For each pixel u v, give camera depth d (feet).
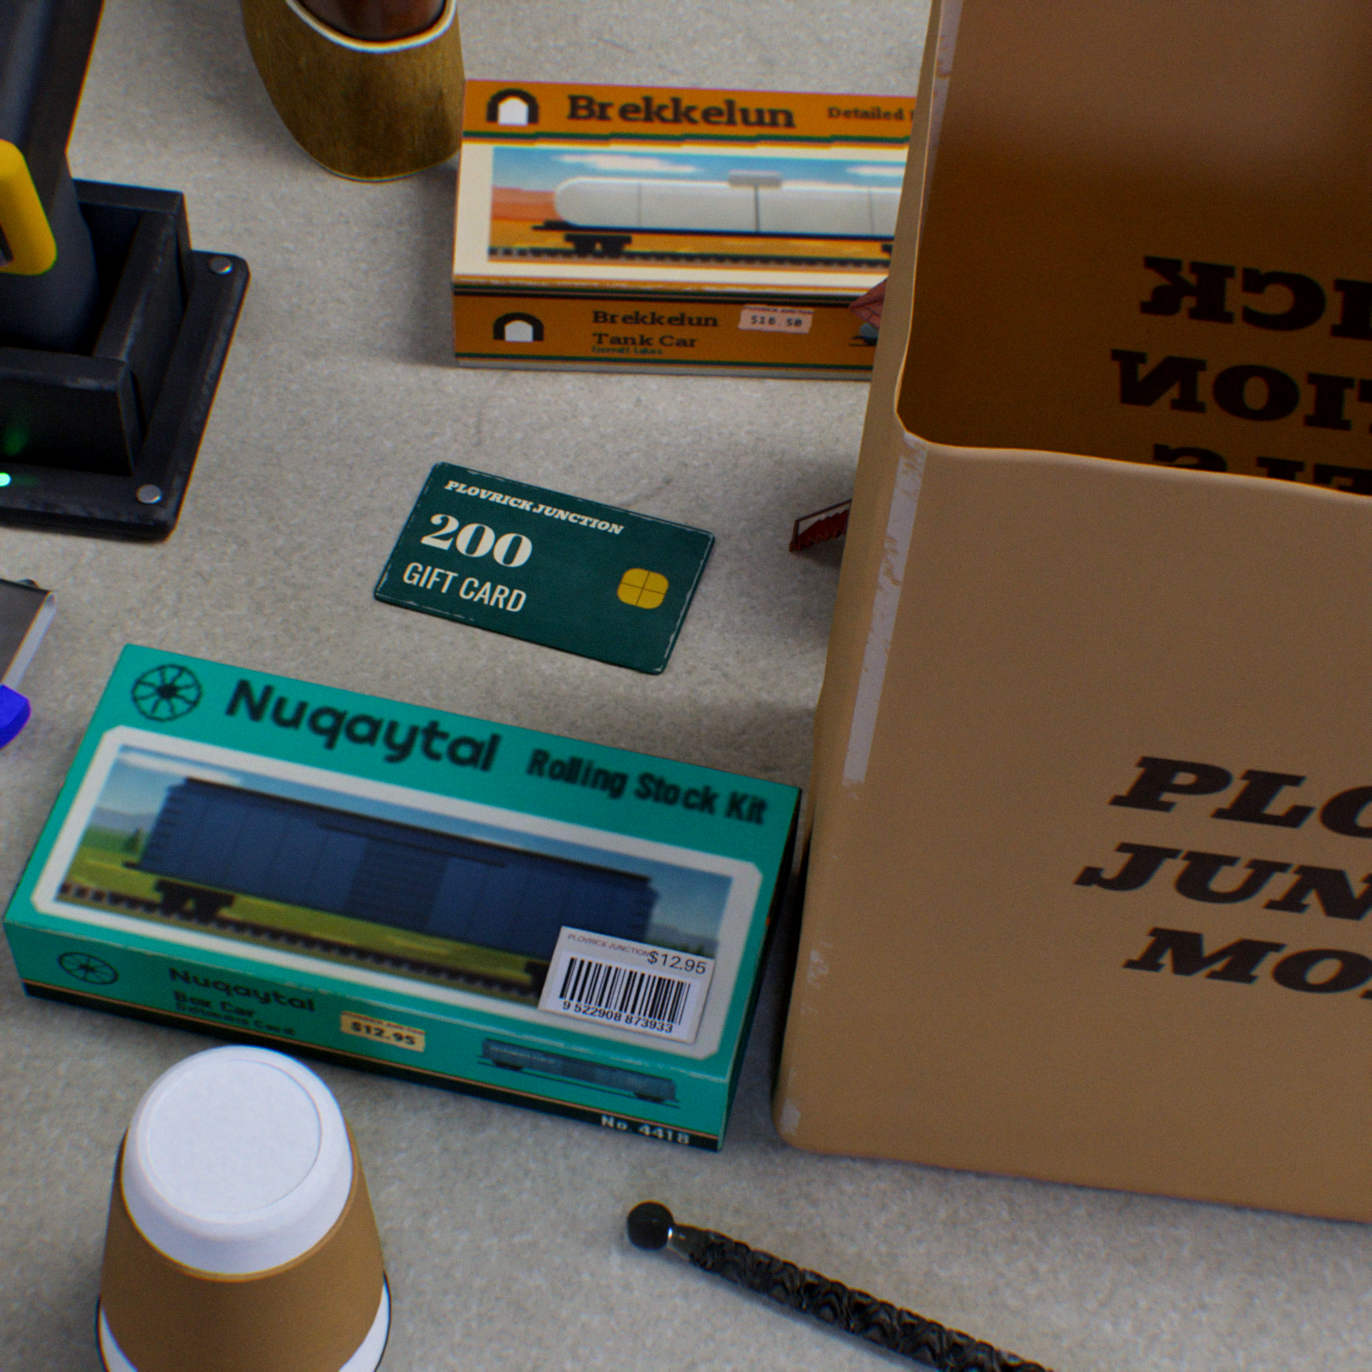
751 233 2.654
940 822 1.809
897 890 1.880
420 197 2.846
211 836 2.218
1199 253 1.974
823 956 1.966
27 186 2.110
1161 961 1.917
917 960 1.957
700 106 2.758
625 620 2.525
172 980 2.181
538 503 2.603
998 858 1.836
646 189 2.684
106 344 2.484
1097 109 1.876
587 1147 2.214
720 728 2.465
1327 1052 1.992
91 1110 2.212
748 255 2.636
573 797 2.257
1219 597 1.583
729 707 2.479
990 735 1.723
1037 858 1.830
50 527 2.564
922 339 2.086
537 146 2.712
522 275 2.606
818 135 2.741
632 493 2.623
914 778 1.766
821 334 2.661
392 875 2.204
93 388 2.460
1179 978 1.933
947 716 1.709
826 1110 2.153
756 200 2.682
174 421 2.597
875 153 2.730
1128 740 1.708
